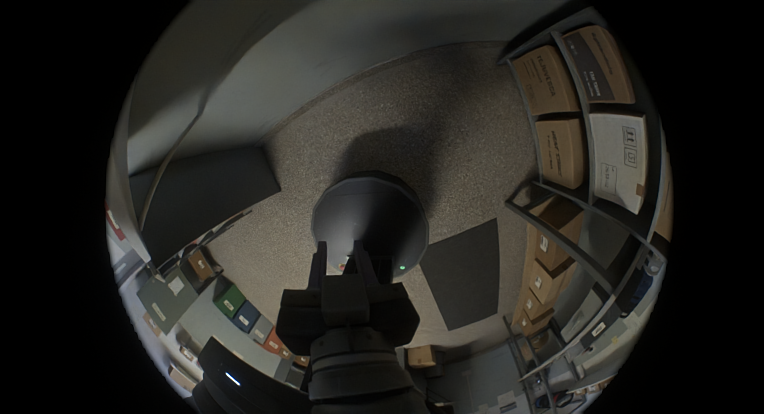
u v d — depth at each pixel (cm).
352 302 9.2
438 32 43.4
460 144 81.9
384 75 71.0
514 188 87.9
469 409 85.1
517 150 79.5
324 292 9.6
